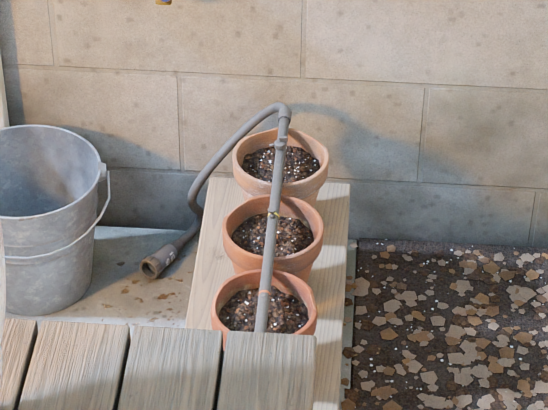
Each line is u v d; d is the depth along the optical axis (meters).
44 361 1.689
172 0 2.436
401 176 2.625
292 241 2.269
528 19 2.412
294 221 2.303
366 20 2.434
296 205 2.302
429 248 2.686
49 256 2.450
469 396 2.406
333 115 2.555
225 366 1.686
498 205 2.650
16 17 2.477
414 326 2.533
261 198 2.306
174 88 2.543
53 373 1.675
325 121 2.564
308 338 1.721
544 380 2.437
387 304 2.569
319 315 2.307
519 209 2.652
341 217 2.486
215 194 2.529
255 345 1.712
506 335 2.515
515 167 2.596
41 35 2.495
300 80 2.515
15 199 2.622
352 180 2.638
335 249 2.425
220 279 2.368
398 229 2.699
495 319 2.548
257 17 2.445
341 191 2.538
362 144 2.588
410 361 2.466
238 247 2.215
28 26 2.486
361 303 2.575
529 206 2.647
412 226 2.693
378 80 2.504
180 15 2.452
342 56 2.480
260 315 2.080
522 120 2.534
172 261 2.652
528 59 2.459
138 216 2.722
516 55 2.456
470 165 2.600
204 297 2.336
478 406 2.395
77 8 2.458
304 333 2.086
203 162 2.636
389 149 2.591
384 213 2.679
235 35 2.469
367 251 2.678
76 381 1.666
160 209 2.708
